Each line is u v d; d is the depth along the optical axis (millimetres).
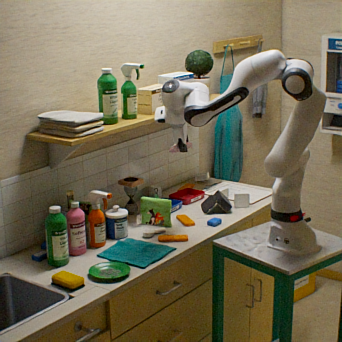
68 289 2403
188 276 2809
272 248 2717
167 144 3451
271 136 4332
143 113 3014
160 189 3290
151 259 2639
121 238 2862
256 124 4157
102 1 2935
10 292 2546
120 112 3061
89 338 2261
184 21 3427
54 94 2794
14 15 2562
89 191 3040
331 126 4115
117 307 2464
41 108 2749
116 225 2842
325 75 3940
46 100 2764
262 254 2670
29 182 2746
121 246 2772
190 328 2882
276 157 2589
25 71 2651
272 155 2600
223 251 2781
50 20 2713
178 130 2789
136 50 3165
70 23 2804
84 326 2364
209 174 3815
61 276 2439
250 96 4052
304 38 4182
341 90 4001
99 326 2430
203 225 3000
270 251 2697
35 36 2663
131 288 2514
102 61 2994
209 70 3339
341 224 4320
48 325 2174
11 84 2605
